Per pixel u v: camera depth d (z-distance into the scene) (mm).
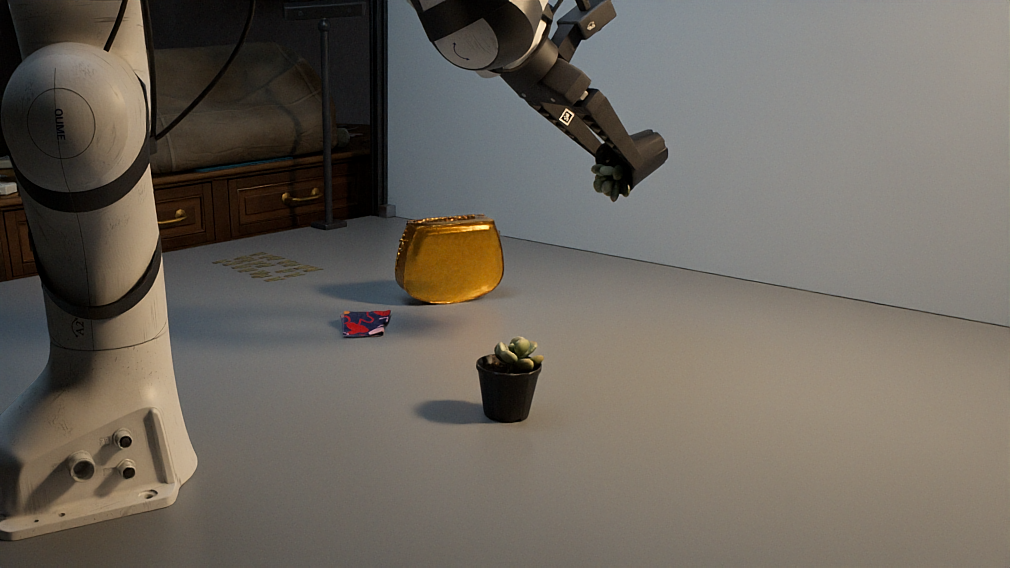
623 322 1149
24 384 1074
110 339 729
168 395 775
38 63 600
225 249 1759
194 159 1830
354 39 2897
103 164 621
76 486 744
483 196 1730
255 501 752
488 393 869
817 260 1206
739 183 1278
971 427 793
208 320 1286
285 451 843
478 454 809
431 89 1791
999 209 1017
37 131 600
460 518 702
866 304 1152
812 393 890
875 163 1119
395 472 786
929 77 1048
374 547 670
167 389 775
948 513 660
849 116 1133
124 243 701
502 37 732
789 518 669
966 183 1039
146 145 666
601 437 826
